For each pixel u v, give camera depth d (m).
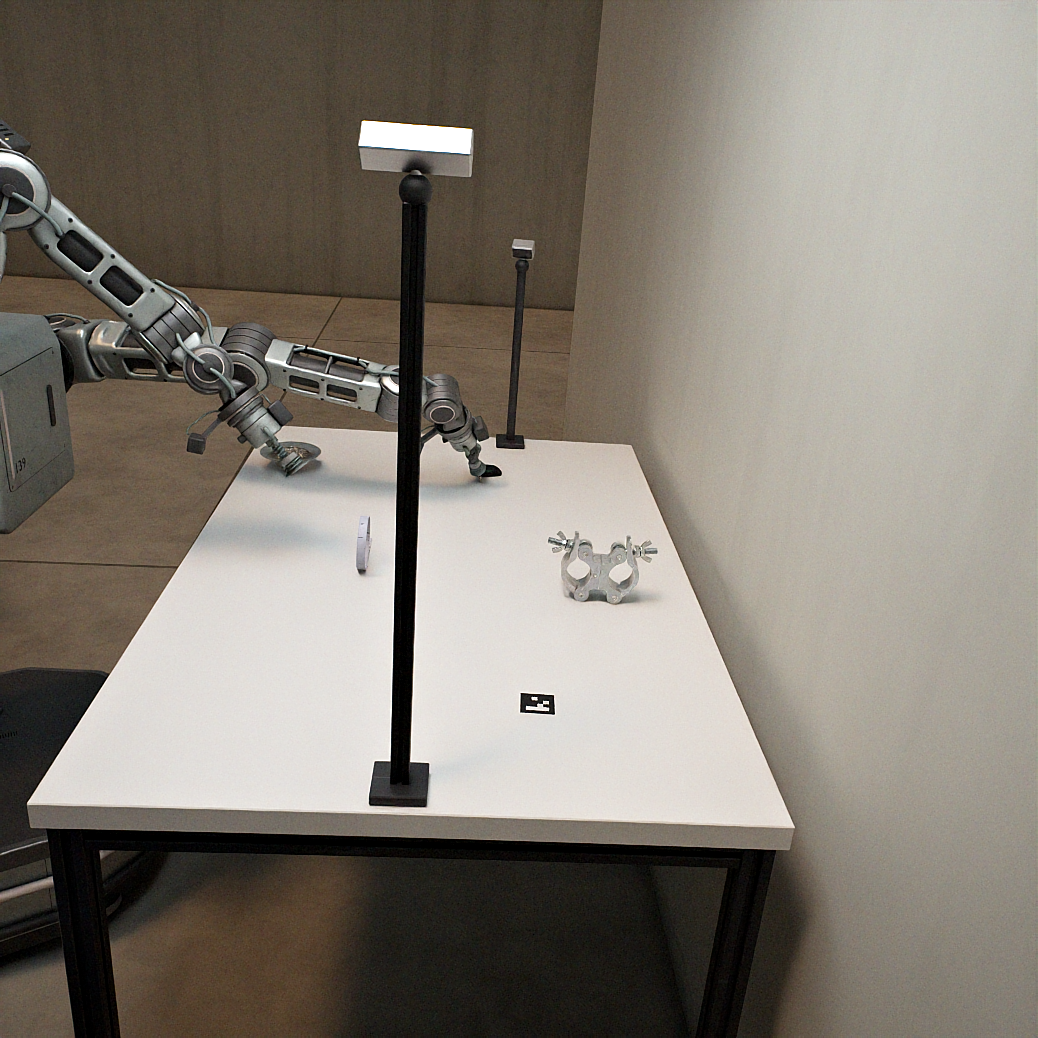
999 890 0.757
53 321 1.692
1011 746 0.748
